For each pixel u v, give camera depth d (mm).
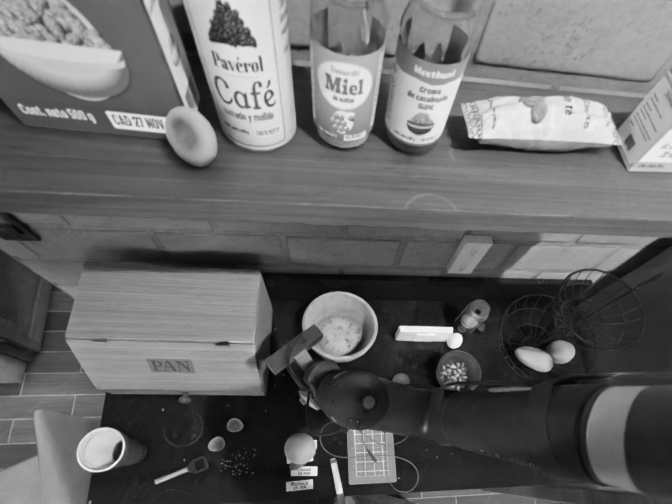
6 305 1520
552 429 259
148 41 262
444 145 382
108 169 323
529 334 951
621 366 843
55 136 328
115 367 670
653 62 411
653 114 368
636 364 803
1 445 1542
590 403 244
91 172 320
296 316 890
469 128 361
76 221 621
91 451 660
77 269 764
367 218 360
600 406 236
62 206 325
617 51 398
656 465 198
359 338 879
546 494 1139
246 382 721
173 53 288
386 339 898
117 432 646
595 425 232
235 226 653
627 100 444
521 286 892
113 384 700
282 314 887
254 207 338
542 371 860
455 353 847
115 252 712
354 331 884
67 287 835
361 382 410
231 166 340
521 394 309
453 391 466
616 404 227
